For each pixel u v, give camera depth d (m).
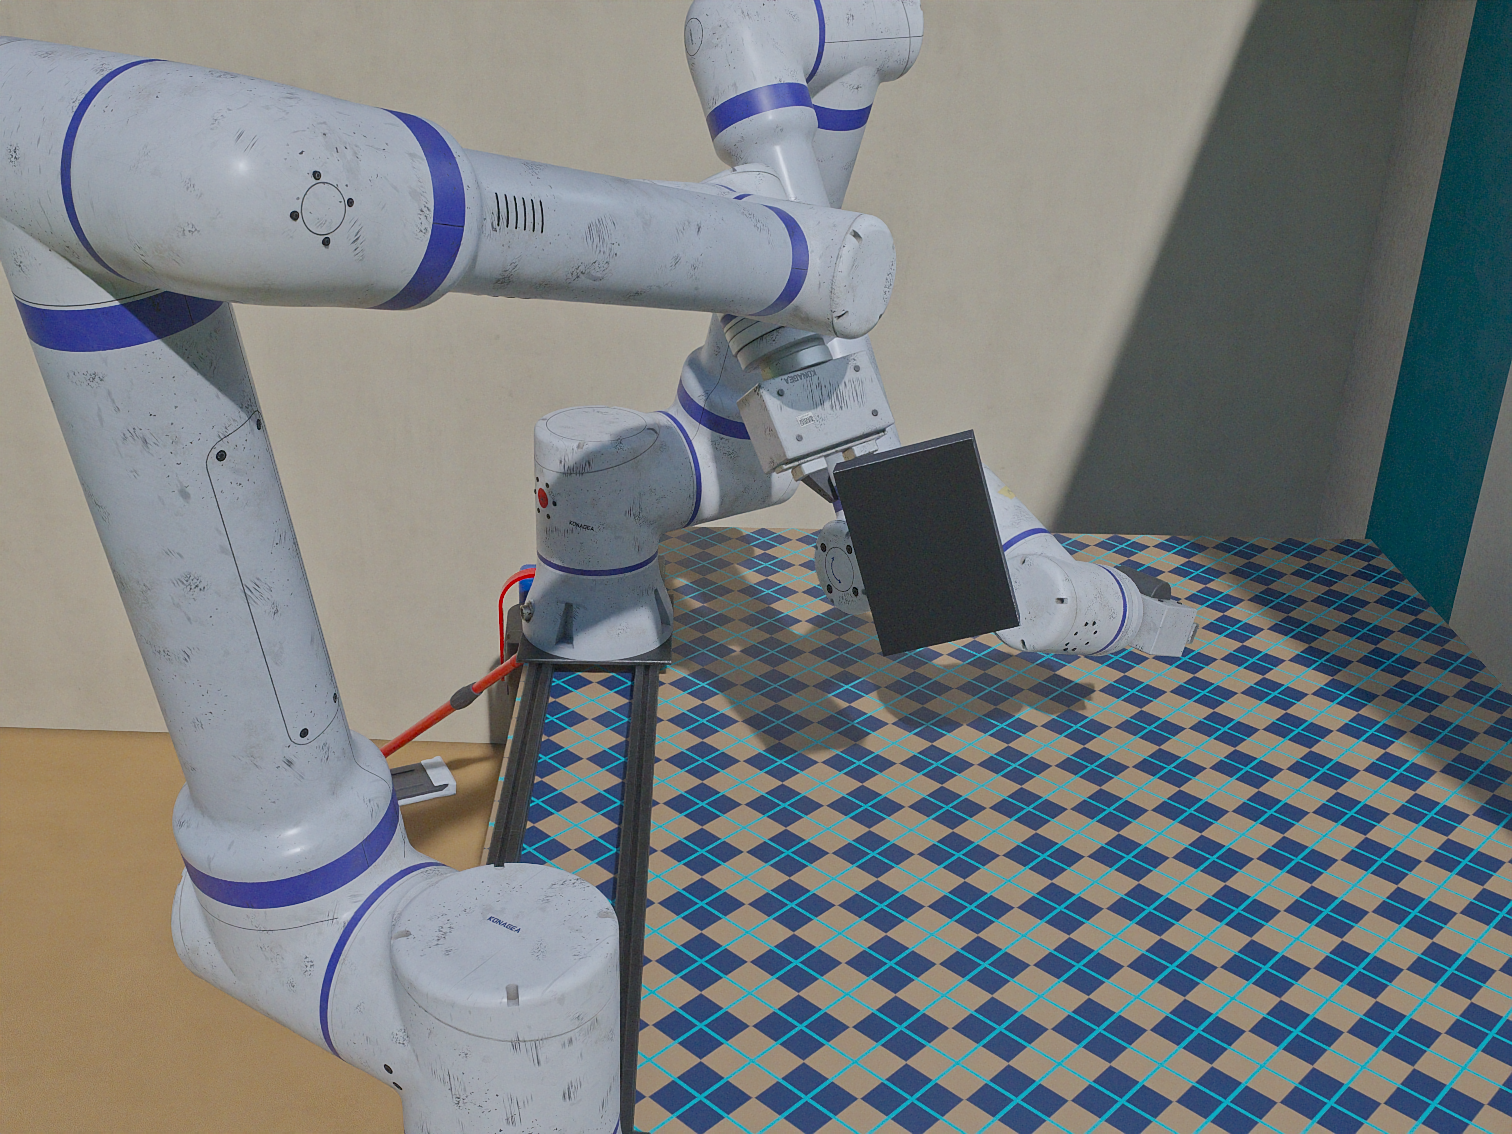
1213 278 3.025
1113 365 3.099
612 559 2.050
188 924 1.226
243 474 1.004
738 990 1.565
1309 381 3.106
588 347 3.101
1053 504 3.222
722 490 2.109
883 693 2.102
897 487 1.441
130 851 3.085
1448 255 2.660
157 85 0.823
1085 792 1.901
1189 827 1.841
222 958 1.210
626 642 2.084
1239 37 2.844
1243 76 2.871
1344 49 2.849
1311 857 1.795
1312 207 2.966
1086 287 3.036
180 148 0.798
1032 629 1.648
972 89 2.888
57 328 0.919
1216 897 1.723
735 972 1.589
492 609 3.340
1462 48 2.632
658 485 2.048
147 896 2.961
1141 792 1.905
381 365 3.123
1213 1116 1.431
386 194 0.858
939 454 1.427
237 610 1.035
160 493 0.977
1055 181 2.954
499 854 1.706
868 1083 1.455
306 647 1.091
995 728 2.029
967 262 3.020
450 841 3.145
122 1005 2.694
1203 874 1.760
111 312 0.912
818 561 1.688
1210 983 1.595
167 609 1.025
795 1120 1.412
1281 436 3.154
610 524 2.029
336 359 3.119
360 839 1.154
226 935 1.177
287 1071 2.565
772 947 1.626
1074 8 2.828
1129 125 2.910
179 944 1.240
